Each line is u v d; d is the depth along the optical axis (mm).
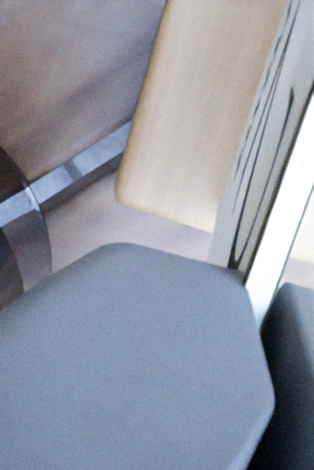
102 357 81
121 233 233
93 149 1009
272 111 132
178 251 233
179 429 75
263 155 125
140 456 71
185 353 86
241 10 182
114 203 230
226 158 193
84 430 72
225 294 99
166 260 102
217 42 185
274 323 107
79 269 95
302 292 104
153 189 197
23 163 229
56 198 239
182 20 184
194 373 83
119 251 101
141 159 195
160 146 194
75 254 236
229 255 130
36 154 228
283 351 101
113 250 101
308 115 94
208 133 191
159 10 213
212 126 191
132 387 79
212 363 86
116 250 101
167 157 194
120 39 216
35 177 231
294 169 96
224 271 104
